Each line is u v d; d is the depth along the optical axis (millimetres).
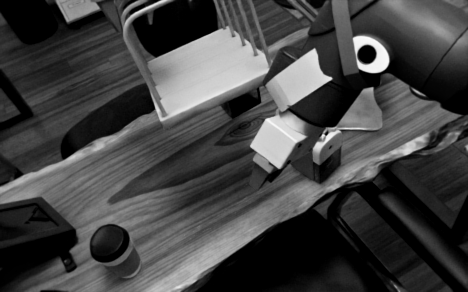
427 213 1524
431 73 400
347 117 885
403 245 1482
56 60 2624
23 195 917
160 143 943
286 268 966
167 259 757
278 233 1041
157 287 726
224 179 848
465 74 380
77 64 2555
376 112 880
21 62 2681
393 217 819
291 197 793
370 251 1093
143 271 750
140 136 969
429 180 1627
